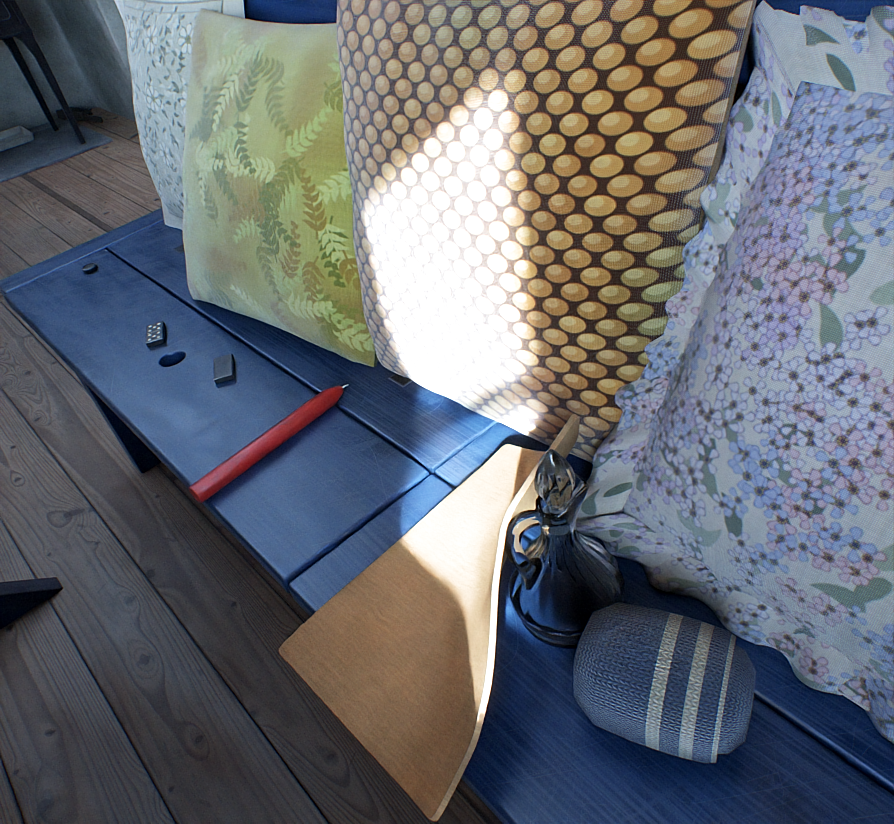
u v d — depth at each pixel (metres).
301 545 0.693
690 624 0.487
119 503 1.474
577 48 0.497
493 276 0.592
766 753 0.488
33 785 1.061
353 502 0.723
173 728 1.084
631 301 0.554
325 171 0.808
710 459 0.503
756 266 0.478
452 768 0.472
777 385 0.458
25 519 1.488
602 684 0.473
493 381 0.663
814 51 0.479
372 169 0.656
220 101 0.882
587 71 0.494
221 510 0.748
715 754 0.456
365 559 0.666
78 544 1.407
